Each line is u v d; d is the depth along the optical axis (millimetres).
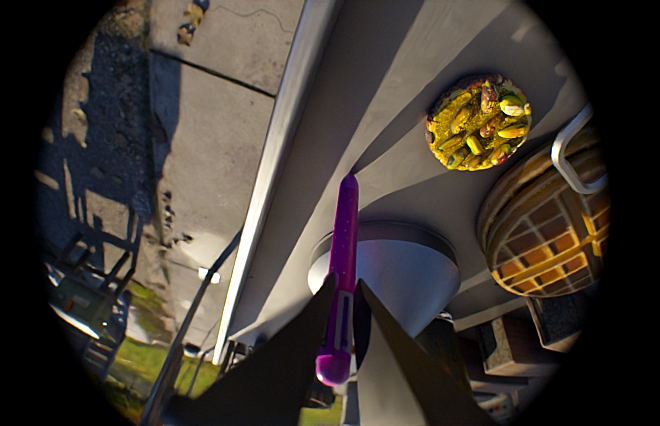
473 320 355
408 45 142
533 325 337
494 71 143
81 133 1278
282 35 870
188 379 6865
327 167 209
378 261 227
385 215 237
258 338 523
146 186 1506
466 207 217
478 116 152
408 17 132
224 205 1515
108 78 1042
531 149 172
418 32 137
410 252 224
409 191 215
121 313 3476
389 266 225
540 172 163
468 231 236
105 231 1941
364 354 92
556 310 254
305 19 93
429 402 55
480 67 143
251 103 1059
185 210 1598
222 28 872
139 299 2848
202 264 2028
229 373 53
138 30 889
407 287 223
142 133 1238
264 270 332
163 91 1066
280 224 266
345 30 142
